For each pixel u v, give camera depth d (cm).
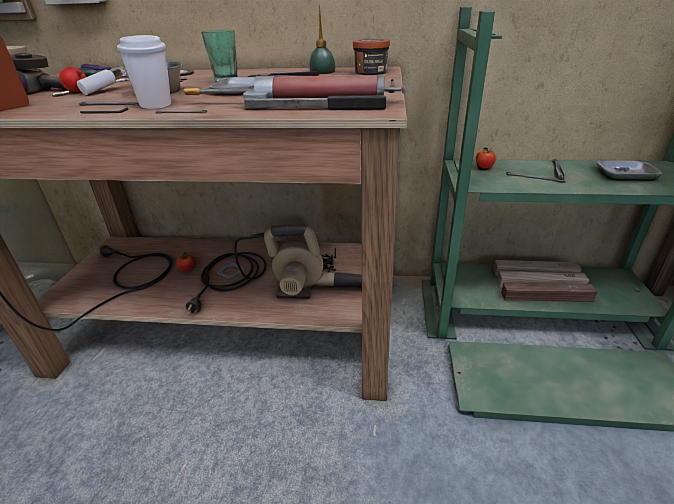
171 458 109.3
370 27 127.1
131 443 113.4
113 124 83.2
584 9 119.0
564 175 125.5
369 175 84.7
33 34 138.5
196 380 131.5
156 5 129.9
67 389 129.9
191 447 111.9
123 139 86.0
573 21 120.8
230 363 137.2
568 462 105.3
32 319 123.9
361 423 116.6
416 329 148.4
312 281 131.1
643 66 125.1
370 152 82.1
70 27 136.1
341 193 158.4
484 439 111.4
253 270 144.7
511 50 126.5
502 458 106.7
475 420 116.4
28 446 113.5
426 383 127.8
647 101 130.2
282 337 146.9
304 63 134.6
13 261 116.9
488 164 128.9
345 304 127.4
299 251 125.6
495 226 159.2
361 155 82.8
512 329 147.0
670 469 103.1
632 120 133.6
